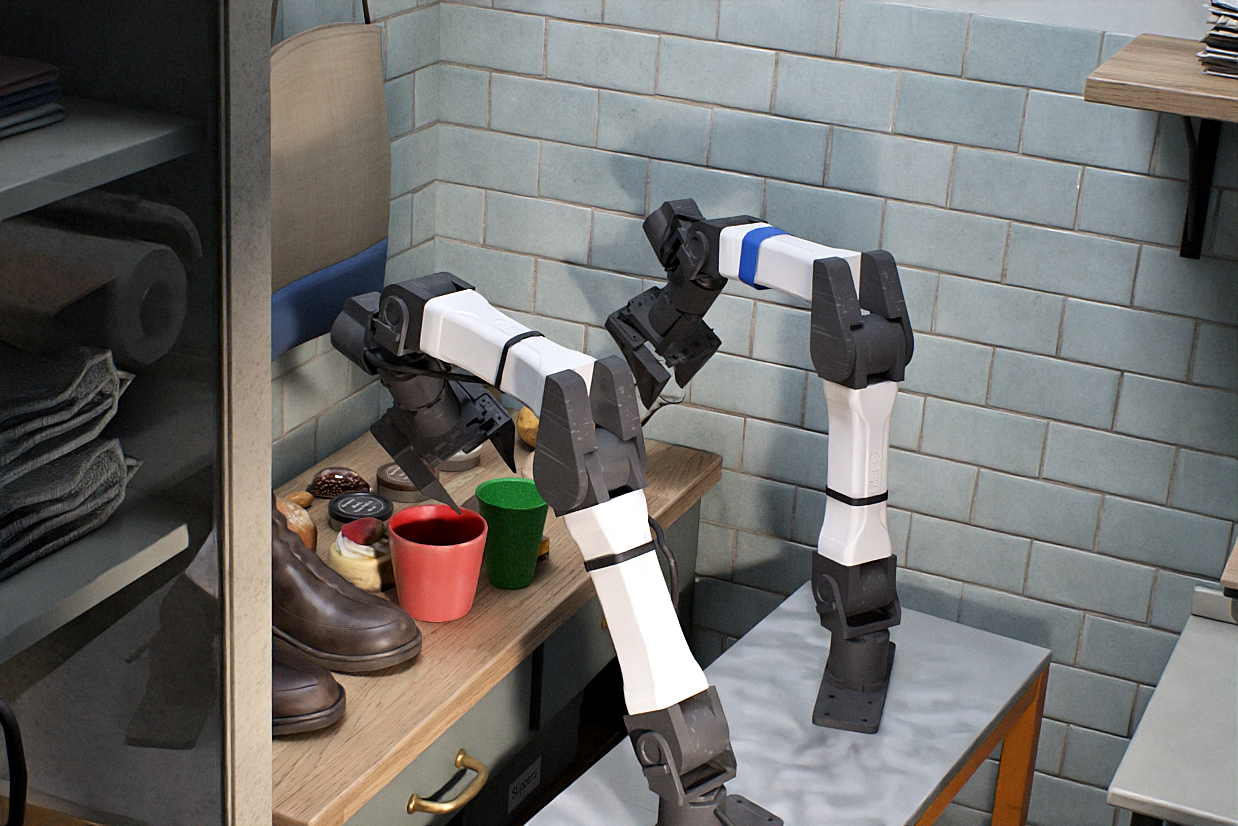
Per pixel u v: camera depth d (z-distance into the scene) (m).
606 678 2.941
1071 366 2.520
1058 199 2.465
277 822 1.918
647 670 1.962
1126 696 2.623
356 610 2.168
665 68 2.620
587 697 2.964
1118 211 2.440
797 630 2.455
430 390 2.136
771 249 2.304
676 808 1.971
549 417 1.948
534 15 2.674
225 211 1.595
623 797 2.102
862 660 2.293
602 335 2.775
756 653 2.398
